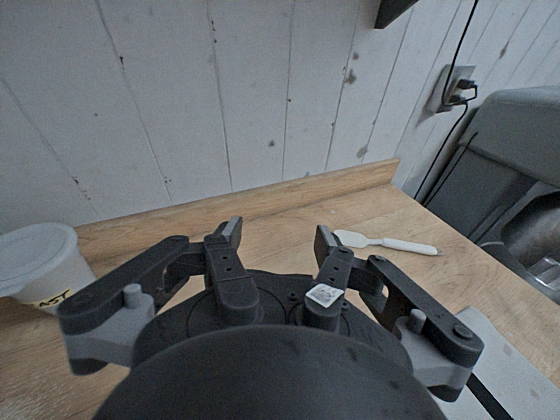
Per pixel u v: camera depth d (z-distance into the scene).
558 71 0.845
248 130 0.473
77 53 0.301
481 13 0.533
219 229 0.144
